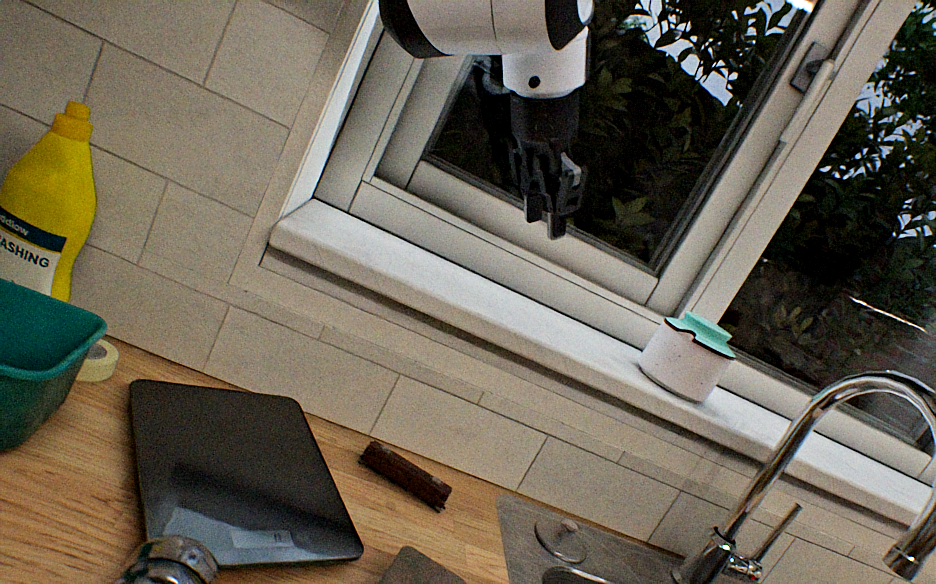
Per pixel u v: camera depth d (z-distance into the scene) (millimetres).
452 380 689
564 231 702
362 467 639
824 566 834
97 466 466
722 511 784
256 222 621
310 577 471
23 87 551
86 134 517
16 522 390
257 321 644
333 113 656
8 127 561
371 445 637
